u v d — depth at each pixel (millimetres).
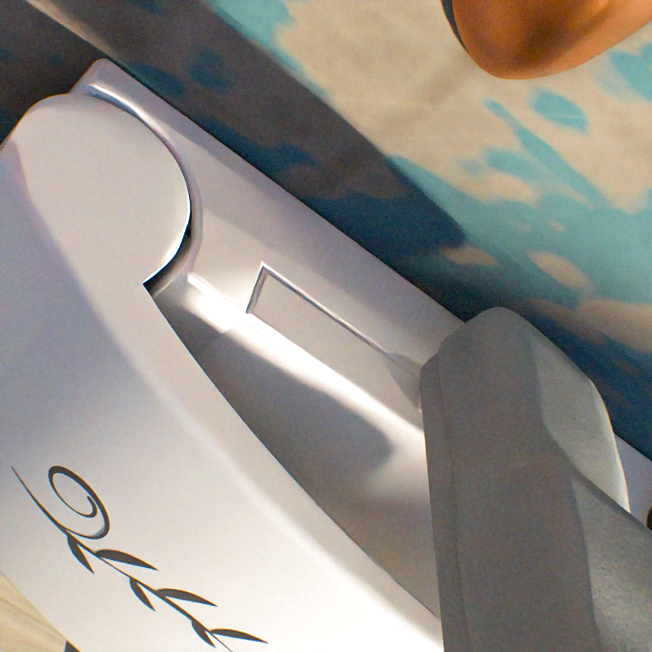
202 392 118
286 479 119
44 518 132
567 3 111
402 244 143
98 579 133
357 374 132
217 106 134
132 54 132
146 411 117
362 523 148
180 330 131
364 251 143
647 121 125
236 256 130
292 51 128
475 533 107
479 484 111
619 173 130
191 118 136
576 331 147
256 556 121
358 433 136
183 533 123
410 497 142
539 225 137
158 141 131
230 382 135
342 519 148
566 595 96
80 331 117
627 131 126
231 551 122
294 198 140
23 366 124
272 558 120
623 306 143
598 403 133
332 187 139
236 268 129
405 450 137
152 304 119
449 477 117
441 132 131
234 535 120
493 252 141
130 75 134
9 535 137
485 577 103
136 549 128
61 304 117
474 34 120
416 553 150
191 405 116
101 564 131
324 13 124
